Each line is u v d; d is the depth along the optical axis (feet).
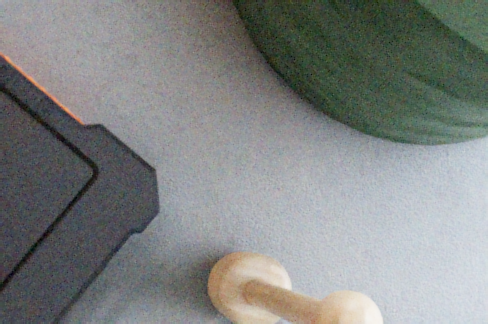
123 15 0.739
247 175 0.757
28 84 0.661
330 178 0.777
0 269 0.647
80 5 0.730
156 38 0.745
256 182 0.759
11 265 0.649
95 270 0.664
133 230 0.675
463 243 0.806
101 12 0.734
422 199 0.798
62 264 0.657
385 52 0.540
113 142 0.674
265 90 0.767
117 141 0.677
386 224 0.787
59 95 0.720
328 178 0.776
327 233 0.772
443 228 0.801
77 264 0.660
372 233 0.783
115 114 0.732
